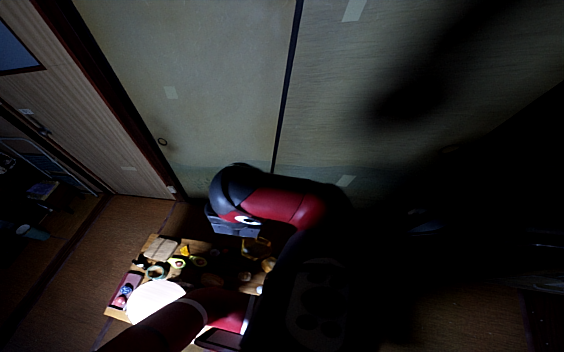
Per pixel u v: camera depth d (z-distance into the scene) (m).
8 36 0.846
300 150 1.060
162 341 0.267
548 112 0.646
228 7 0.618
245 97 0.880
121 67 0.881
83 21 0.745
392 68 0.646
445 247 1.346
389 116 0.790
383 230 1.521
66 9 0.704
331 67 0.681
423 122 0.781
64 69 0.921
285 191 0.254
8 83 1.082
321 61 0.672
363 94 0.737
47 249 2.106
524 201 0.816
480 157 0.846
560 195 0.753
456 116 0.735
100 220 2.152
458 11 0.507
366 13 0.546
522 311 1.153
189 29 0.693
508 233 0.749
